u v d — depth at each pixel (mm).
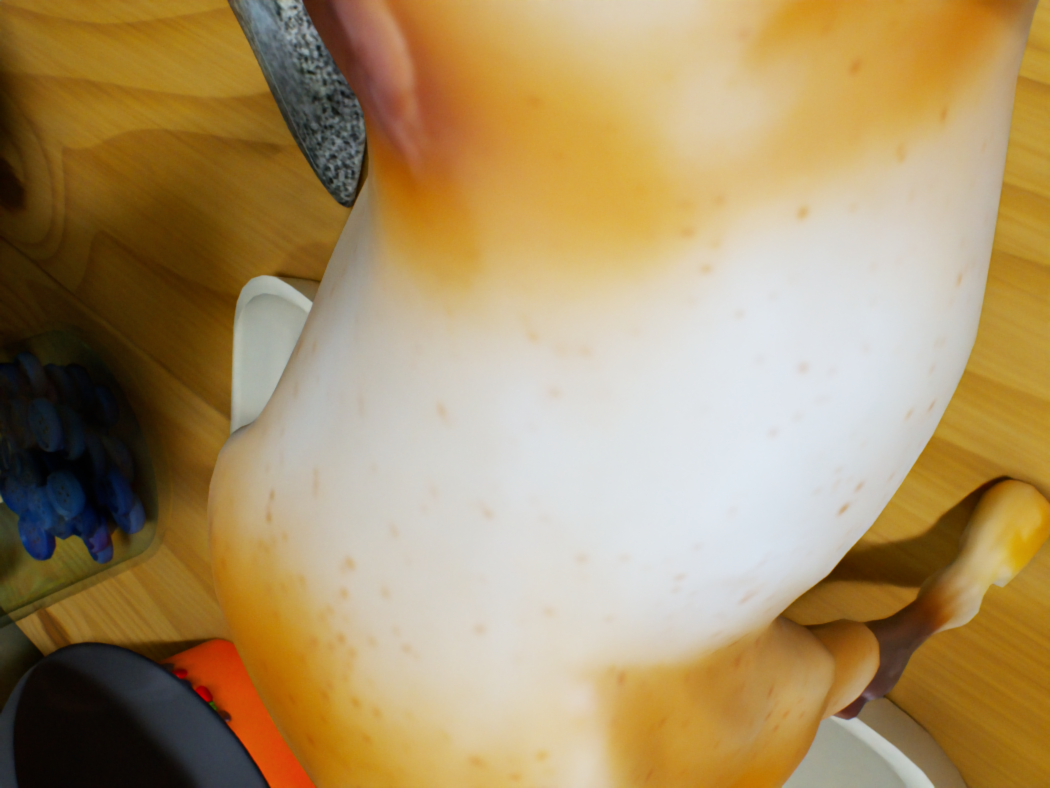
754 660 123
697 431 93
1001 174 101
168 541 433
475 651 102
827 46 80
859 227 90
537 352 91
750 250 87
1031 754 223
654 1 74
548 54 77
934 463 219
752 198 85
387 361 99
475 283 91
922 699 236
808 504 99
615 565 98
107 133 378
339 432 105
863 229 90
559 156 82
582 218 85
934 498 221
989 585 203
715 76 78
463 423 96
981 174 96
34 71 397
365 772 112
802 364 93
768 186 85
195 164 350
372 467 103
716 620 105
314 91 287
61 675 140
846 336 93
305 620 110
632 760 108
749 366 91
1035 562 212
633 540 97
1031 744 223
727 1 75
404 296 96
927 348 98
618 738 105
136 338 405
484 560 100
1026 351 201
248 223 341
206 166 347
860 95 84
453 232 89
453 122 82
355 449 104
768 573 103
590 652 102
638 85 78
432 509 100
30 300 451
